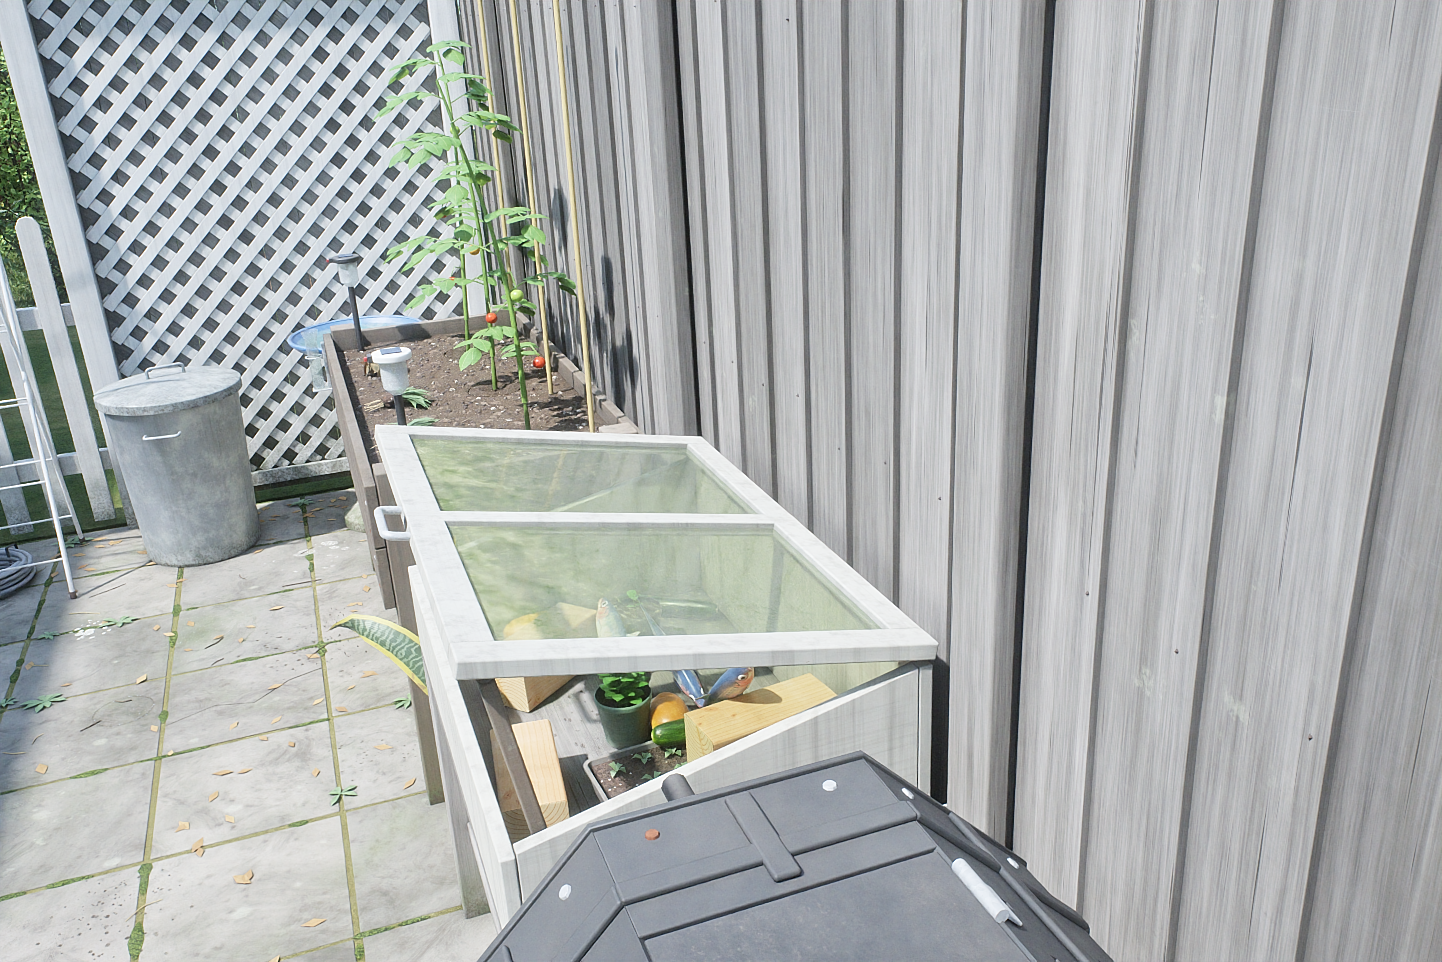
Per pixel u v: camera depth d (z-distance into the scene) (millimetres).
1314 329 898
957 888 896
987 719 1391
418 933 2298
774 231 1848
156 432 3748
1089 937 1074
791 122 1703
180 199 4027
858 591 1594
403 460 1848
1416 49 779
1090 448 1176
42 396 5987
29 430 4095
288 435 4402
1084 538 1212
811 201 1701
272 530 4203
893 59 1399
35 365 6575
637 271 2579
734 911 890
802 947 848
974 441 1308
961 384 1313
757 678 1995
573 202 2480
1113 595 1195
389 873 2465
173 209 4035
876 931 859
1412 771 886
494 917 2013
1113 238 1088
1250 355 969
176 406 3722
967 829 1076
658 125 2153
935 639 1560
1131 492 1138
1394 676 889
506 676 1272
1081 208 1130
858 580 1633
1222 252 965
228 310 4199
